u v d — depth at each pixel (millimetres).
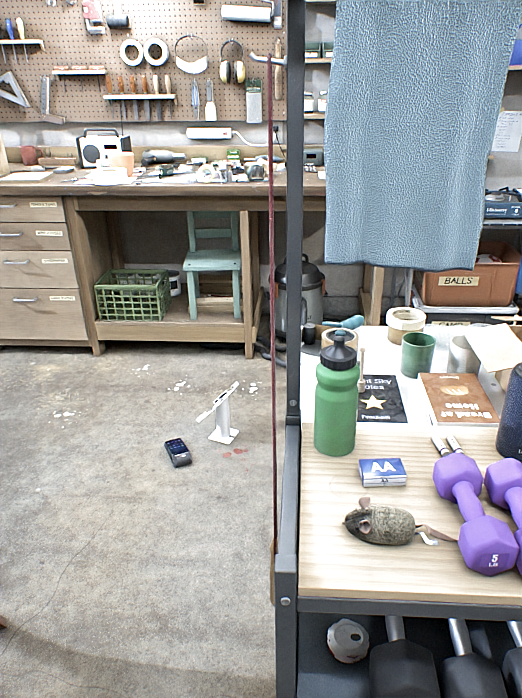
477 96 706
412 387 1322
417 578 746
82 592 1701
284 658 807
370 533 788
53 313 2911
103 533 1911
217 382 2782
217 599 1673
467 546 735
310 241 3292
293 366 983
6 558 1820
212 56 2826
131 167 2712
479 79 696
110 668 1489
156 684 1449
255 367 2910
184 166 2829
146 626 1597
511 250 2992
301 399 1282
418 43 680
